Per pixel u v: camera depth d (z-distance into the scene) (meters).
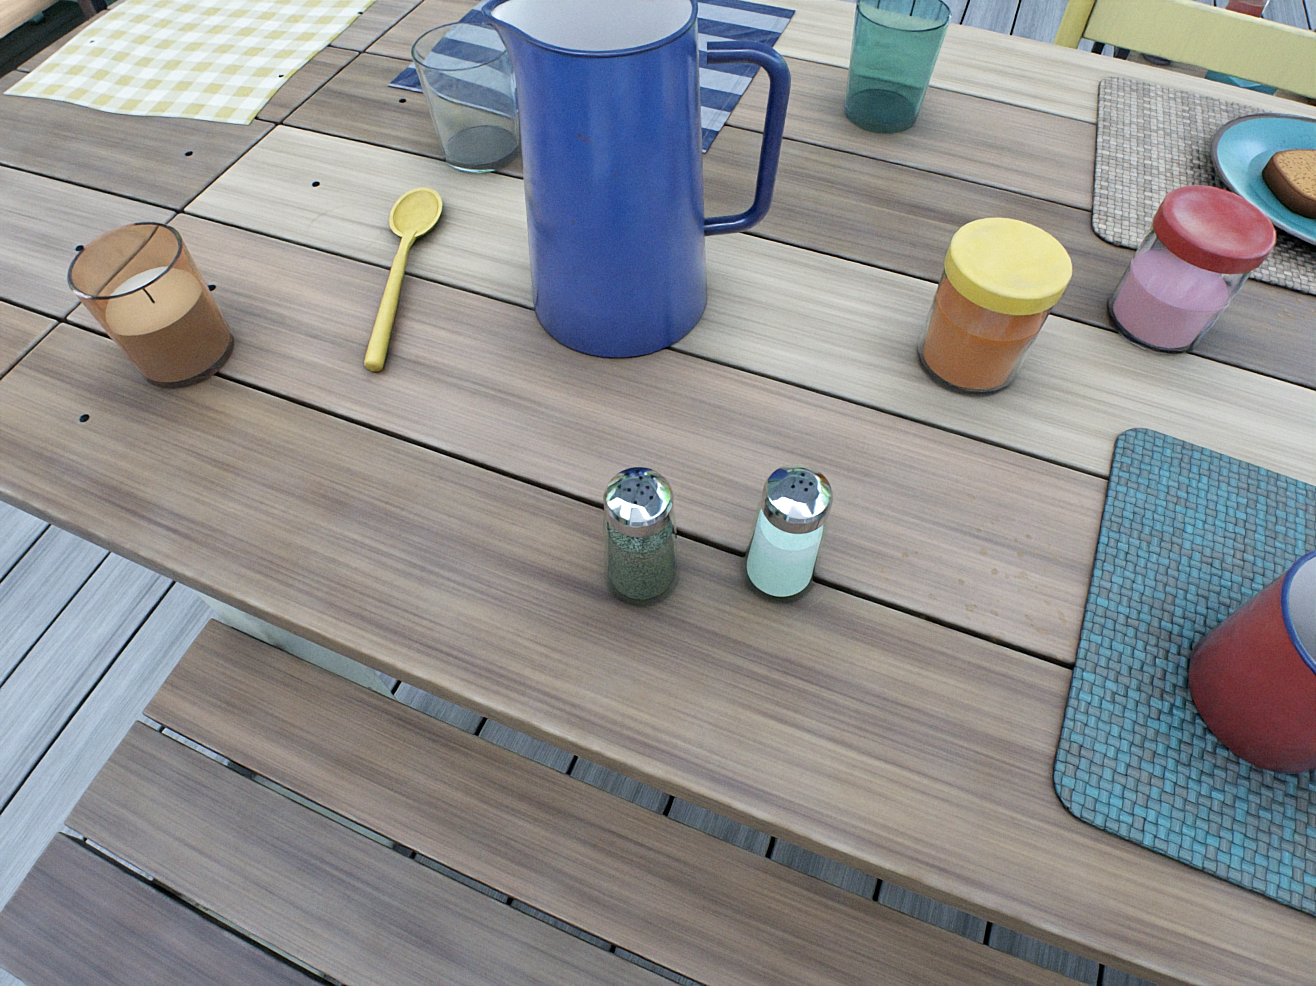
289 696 0.710
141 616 1.250
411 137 0.686
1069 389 0.519
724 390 0.522
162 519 0.473
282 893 0.619
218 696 0.710
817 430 0.503
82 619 1.248
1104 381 0.523
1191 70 1.539
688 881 0.623
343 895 0.619
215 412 0.518
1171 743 0.387
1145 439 0.491
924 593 0.440
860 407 0.513
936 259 0.590
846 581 0.445
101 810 0.654
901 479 0.482
